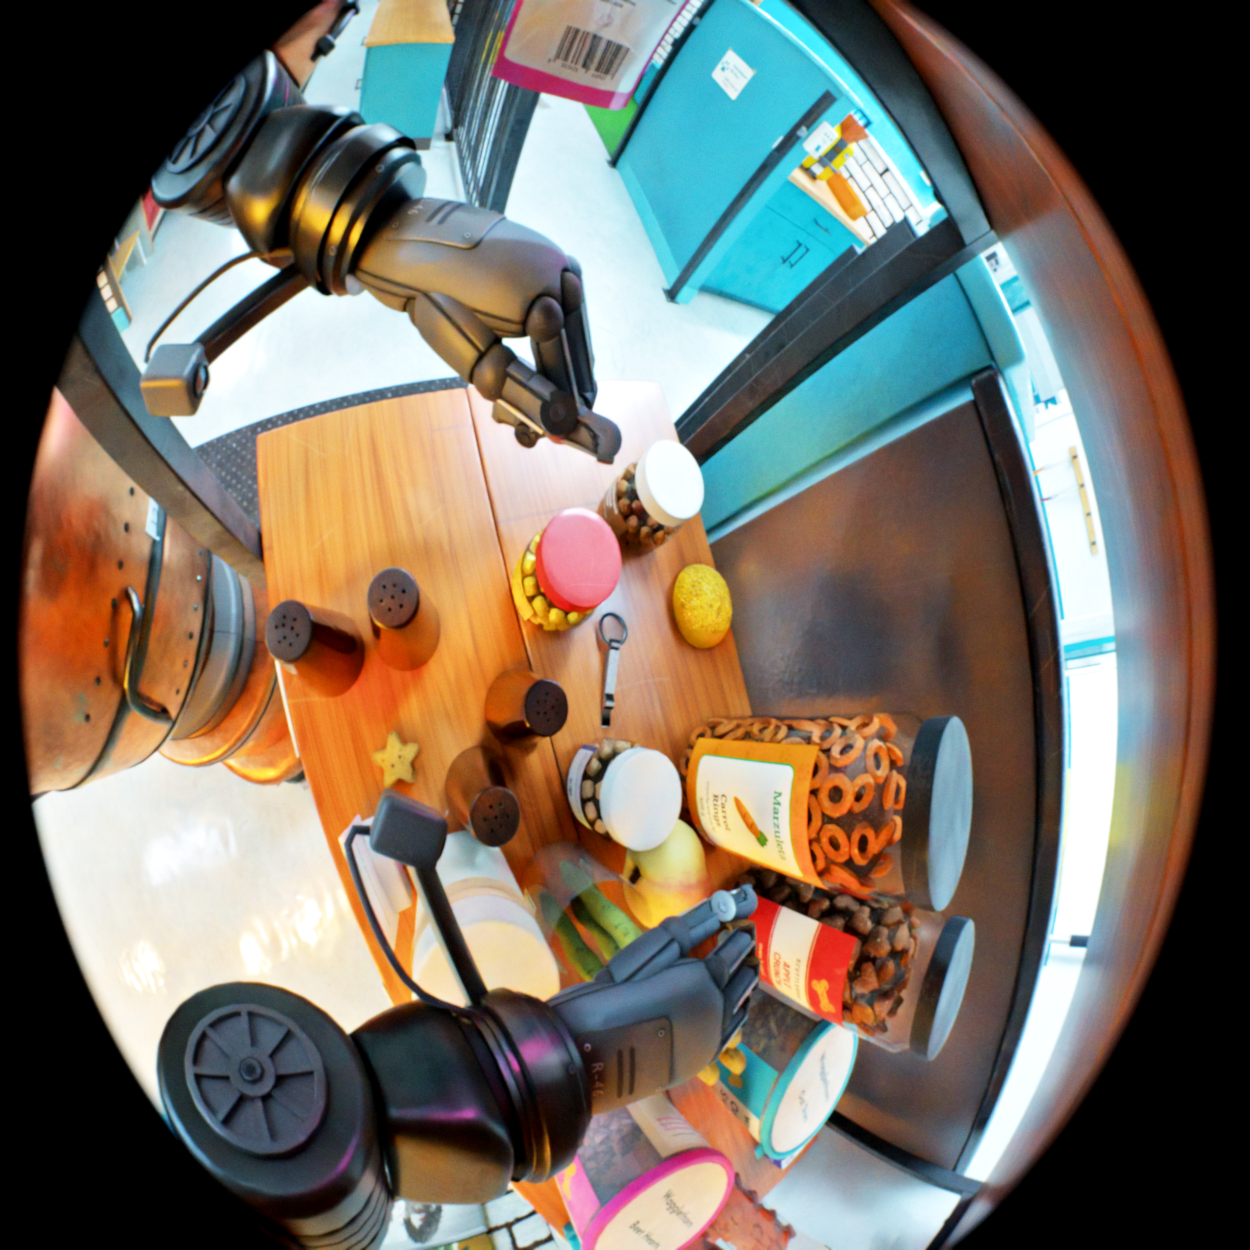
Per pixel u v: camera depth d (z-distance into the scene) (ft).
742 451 1.481
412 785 0.886
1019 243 0.251
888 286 0.651
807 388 1.158
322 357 3.228
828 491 1.204
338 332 3.322
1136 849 0.166
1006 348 0.568
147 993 1.364
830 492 1.198
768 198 3.997
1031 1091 0.769
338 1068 0.200
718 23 2.720
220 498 0.540
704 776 1.064
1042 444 5.506
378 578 0.638
